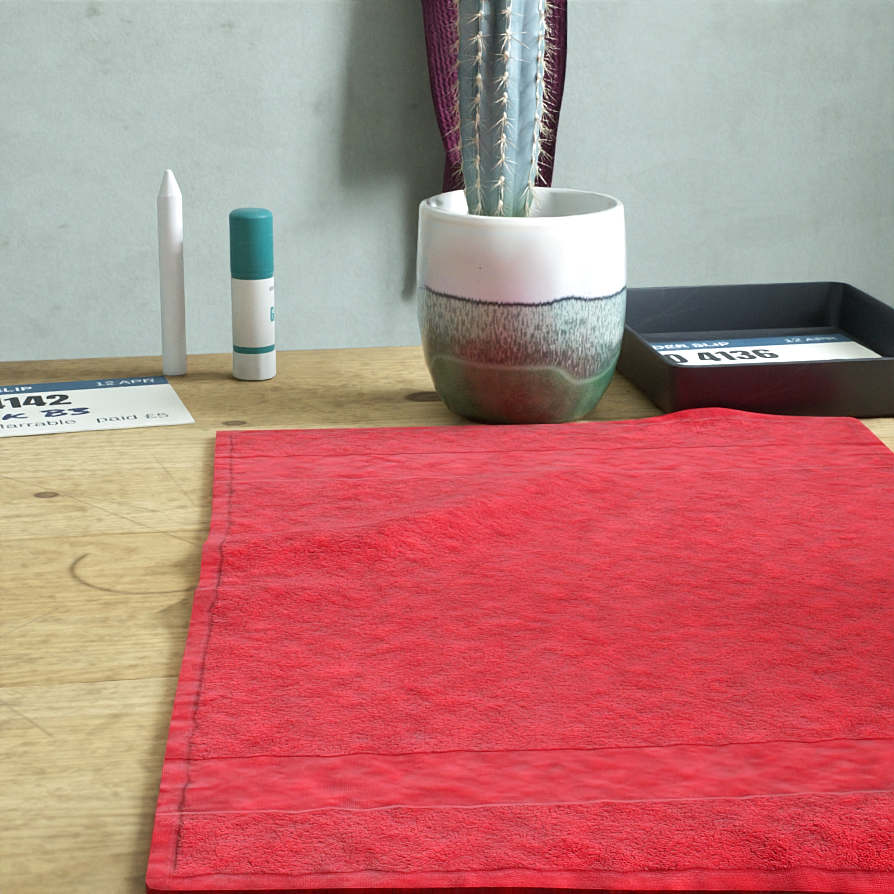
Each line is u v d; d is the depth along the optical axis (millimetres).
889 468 1054
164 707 772
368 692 775
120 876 646
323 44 2212
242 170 2232
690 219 2333
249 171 2234
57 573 914
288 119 2227
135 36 2177
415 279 2296
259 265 1220
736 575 900
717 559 920
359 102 2235
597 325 1118
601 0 2251
